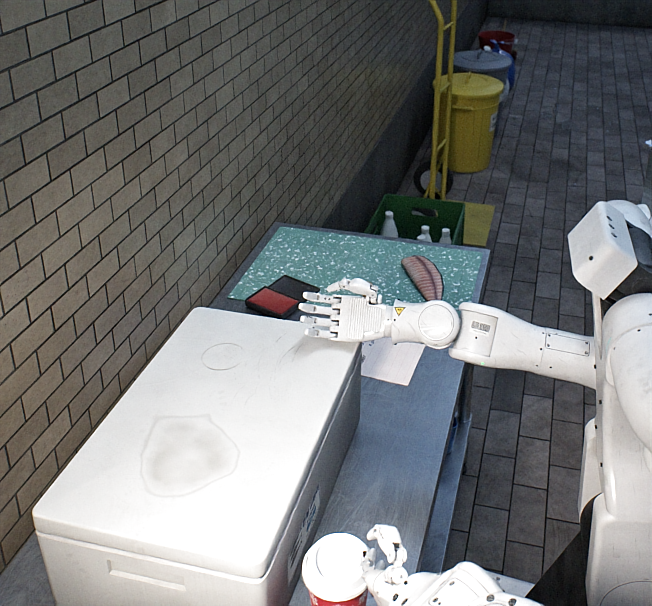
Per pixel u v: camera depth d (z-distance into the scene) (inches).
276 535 40.97
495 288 128.63
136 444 46.23
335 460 52.56
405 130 161.85
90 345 55.64
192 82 66.73
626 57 253.02
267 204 87.66
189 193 68.39
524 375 108.90
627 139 189.04
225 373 52.19
